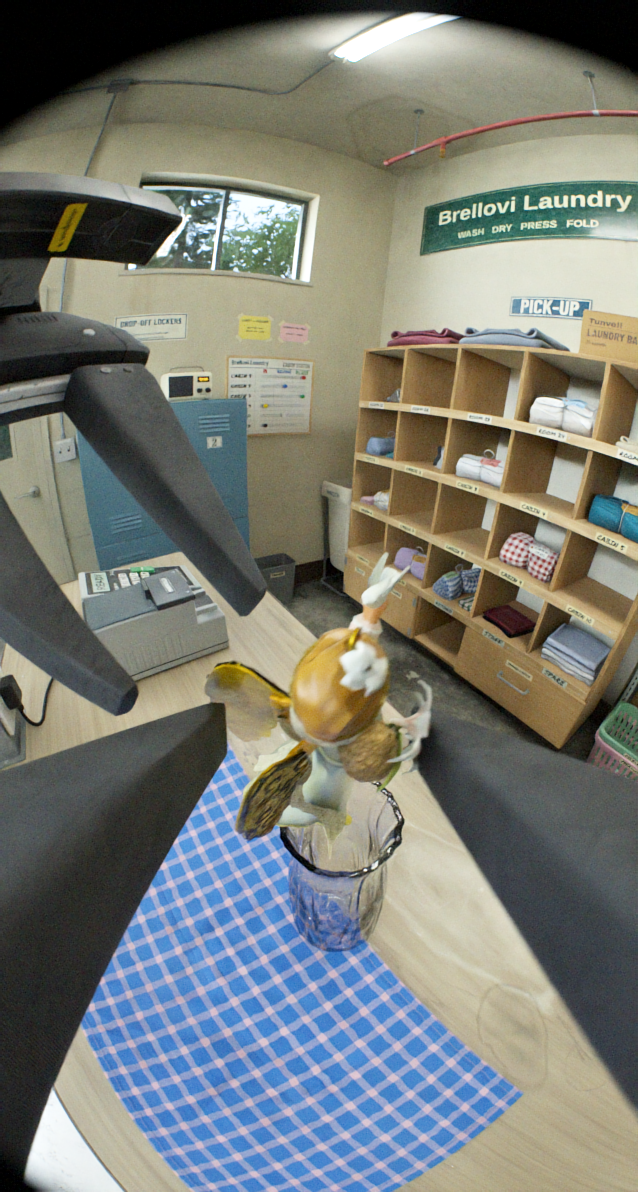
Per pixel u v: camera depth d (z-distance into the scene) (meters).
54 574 1.765
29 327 0.071
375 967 0.266
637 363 0.842
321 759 0.107
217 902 0.300
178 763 0.058
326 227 1.375
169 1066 0.154
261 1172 0.080
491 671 1.777
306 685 0.059
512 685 1.650
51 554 1.699
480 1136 0.119
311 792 0.120
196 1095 0.137
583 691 1.414
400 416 1.715
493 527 1.538
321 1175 0.085
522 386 1.177
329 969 0.261
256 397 1.876
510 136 0.596
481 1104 0.149
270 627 0.698
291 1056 0.188
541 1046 0.191
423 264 1.569
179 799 0.057
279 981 0.246
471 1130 0.126
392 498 1.985
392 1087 0.169
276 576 2.400
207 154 0.676
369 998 0.241
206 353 1.559
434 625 2.268
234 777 0.426
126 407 0.100
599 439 1.070
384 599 0.090
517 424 1.254
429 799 0.429
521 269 1.199
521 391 1.190
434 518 1.785
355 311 1.871
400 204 1.393
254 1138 0.112
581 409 1.091
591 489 1.212
